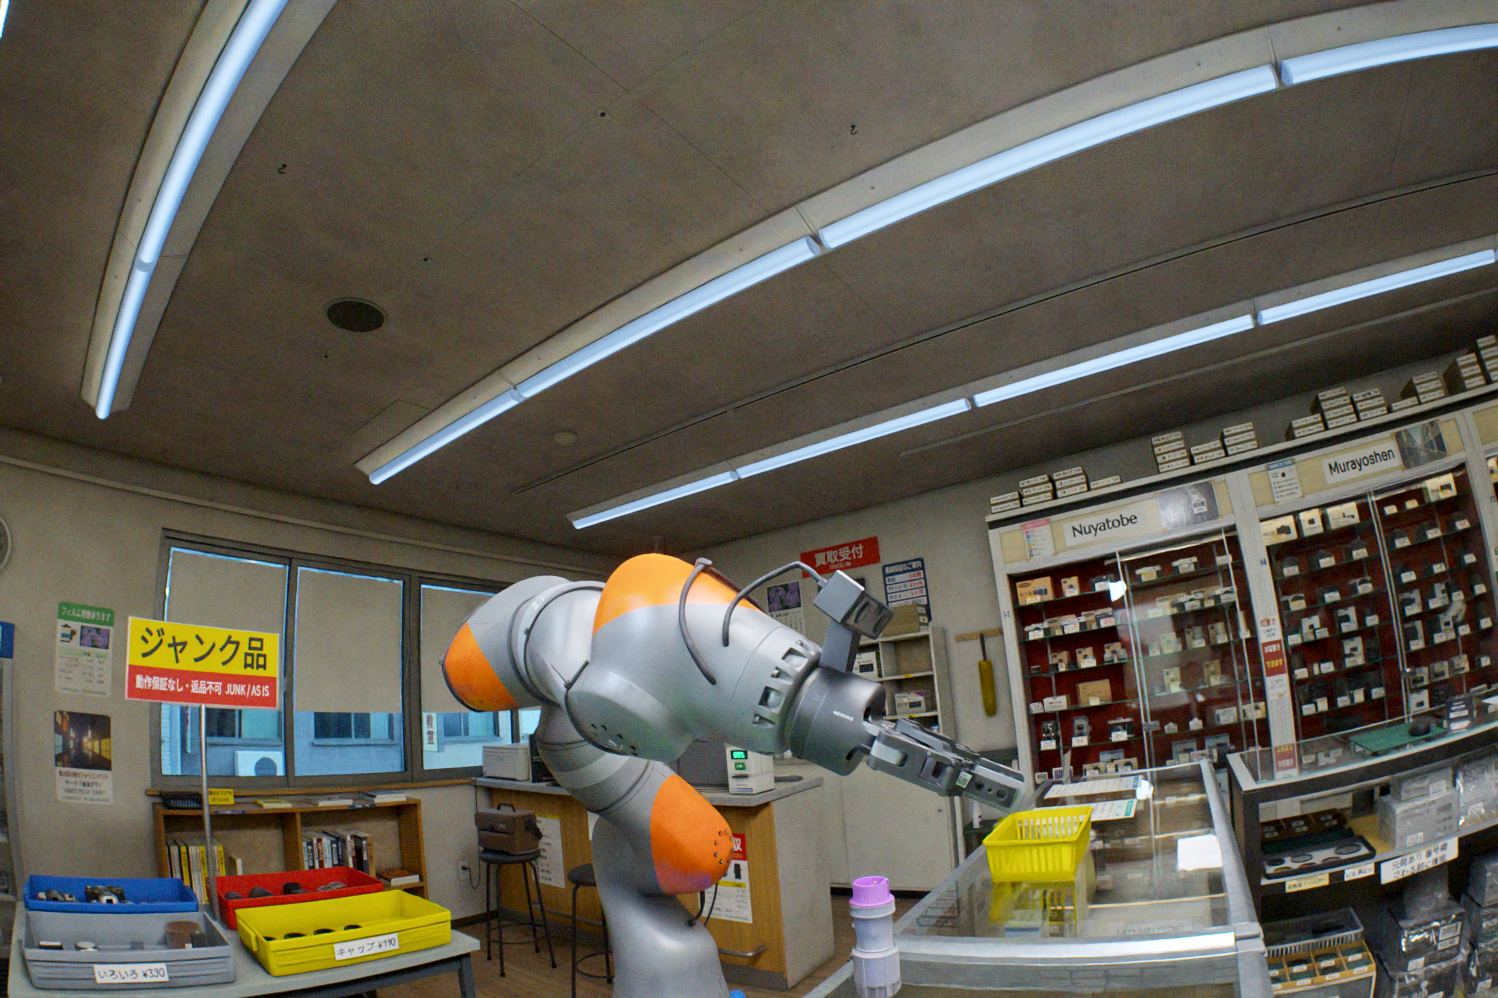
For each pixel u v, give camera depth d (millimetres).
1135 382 2780
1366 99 1047
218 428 2402
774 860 2645
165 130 983
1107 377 2720
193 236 1331
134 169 1064
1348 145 1225
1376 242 1617
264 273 1563
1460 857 1153
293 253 1516
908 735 453
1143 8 983
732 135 1374
